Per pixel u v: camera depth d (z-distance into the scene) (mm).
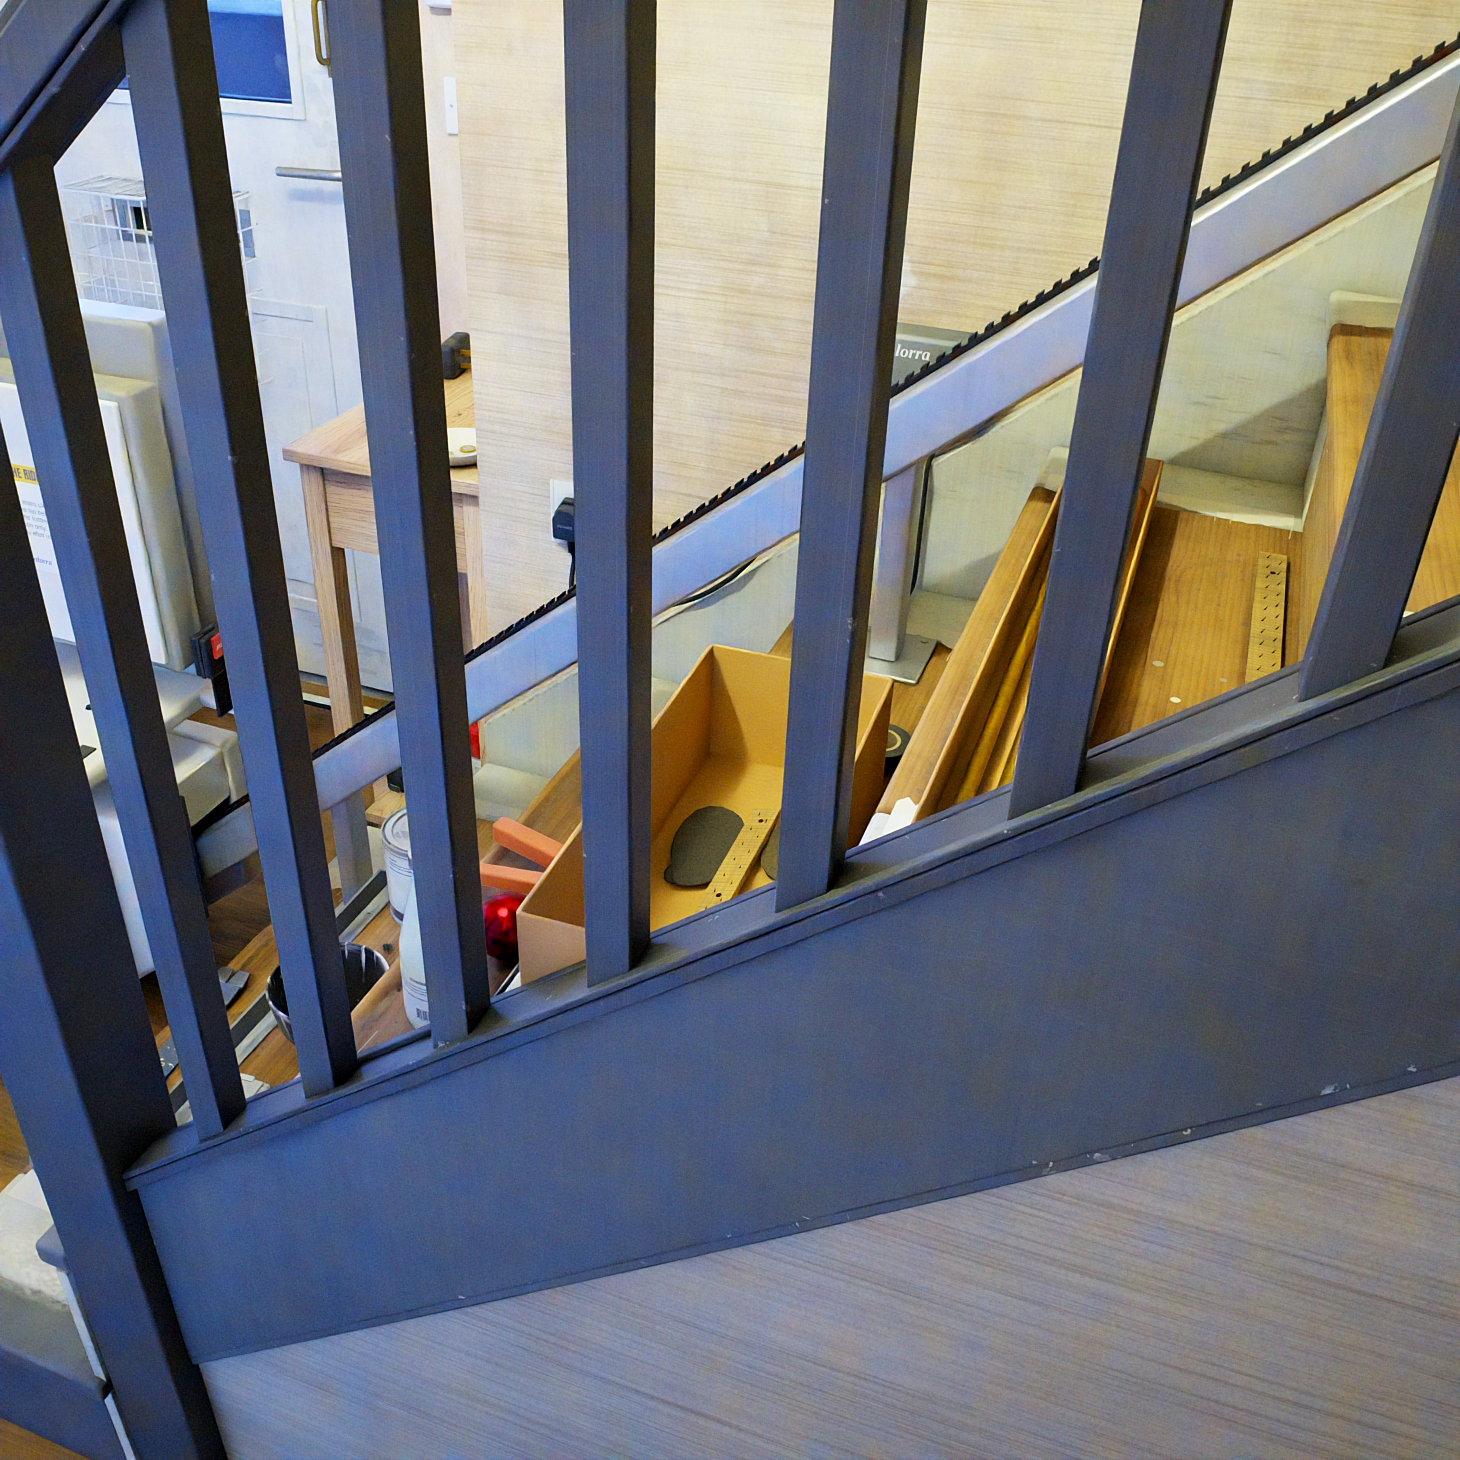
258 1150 1114
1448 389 542
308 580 2823
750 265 1544
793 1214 923
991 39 1348
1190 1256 832
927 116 1403
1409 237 1278
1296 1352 841
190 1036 1068
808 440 648
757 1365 1040
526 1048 933
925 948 772
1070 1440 957
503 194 1604
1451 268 521
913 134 590
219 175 711
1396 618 593
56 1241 1297
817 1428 1054
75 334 797
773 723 1277
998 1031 783
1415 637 612
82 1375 1392
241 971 1882
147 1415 1397
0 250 757
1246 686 671
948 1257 906
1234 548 1286
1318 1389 850
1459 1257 762
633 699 763
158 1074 1217
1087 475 610
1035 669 665
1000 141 1391
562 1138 968
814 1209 913
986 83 1369
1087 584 635
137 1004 1170
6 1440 1529
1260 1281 822
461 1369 1195
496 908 1326
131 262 2593
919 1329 953
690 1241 976
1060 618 648
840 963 799
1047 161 1385
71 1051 1102
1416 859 644
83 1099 1129
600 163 616
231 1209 1177
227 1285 1247
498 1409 1207
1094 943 731
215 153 705
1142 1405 913
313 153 2352
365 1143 1056
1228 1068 741
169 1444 1414
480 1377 1190
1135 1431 929
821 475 654
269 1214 1158
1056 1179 838
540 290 1648
